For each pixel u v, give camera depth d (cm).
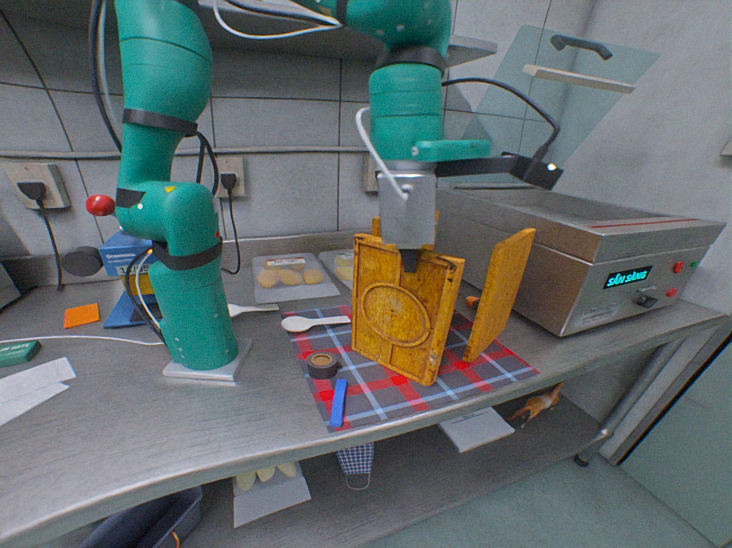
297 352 53.8
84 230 72.3
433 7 24.9
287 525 67.7
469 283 83.3
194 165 74.7
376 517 69.9
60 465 32.0
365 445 88.0
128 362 48.2
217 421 38.4
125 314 60.2
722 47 68.5
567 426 96.2
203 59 33.7
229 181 74.4
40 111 59.6
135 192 34.1
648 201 84.1
